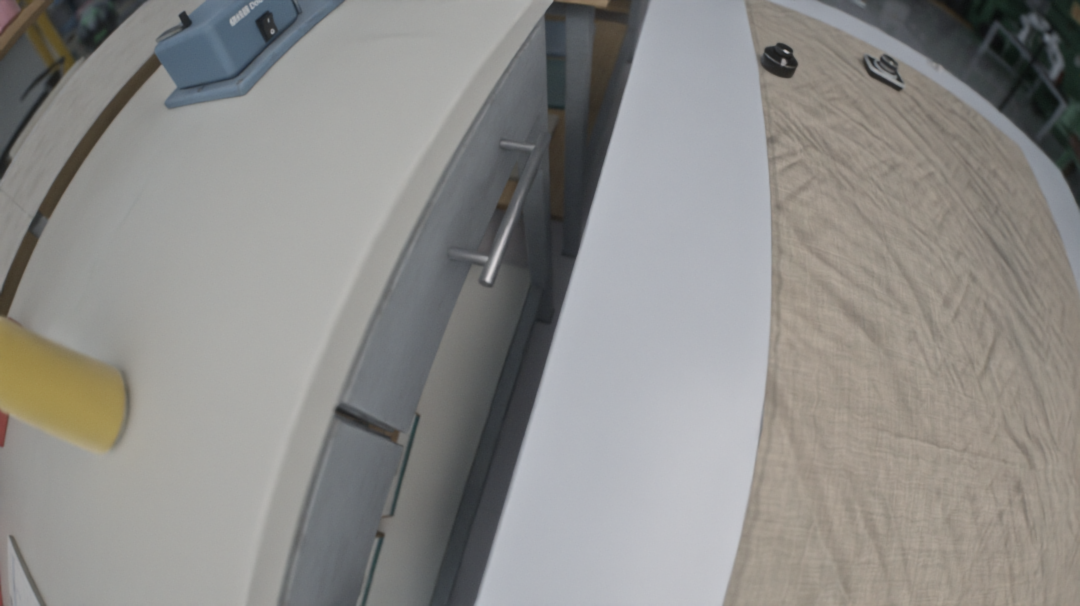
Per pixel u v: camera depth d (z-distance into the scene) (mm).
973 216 346
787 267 315
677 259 320
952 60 2120
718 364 287
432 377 888
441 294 334
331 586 234
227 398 156
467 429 845
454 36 251
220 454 146
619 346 294
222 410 153
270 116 231
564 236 1137
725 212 337
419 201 216
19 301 195
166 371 161
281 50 261
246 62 243
